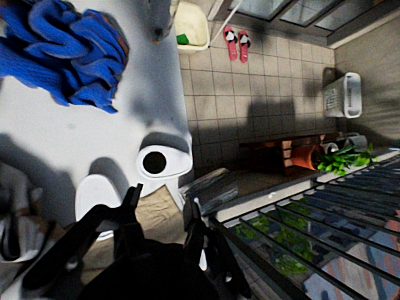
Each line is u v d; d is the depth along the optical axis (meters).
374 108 1.717
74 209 0.234
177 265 0.105
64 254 0.083
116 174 0.255
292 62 1.648
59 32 0.185
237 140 1.392
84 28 0.208
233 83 1.350
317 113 1.864
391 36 1.536
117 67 0.222
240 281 0.114
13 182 0.184
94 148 0.241
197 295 0.094
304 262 0.401
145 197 0.274
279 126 1.605
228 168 1.363
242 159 1.423
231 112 1.353
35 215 0.187
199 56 1.209
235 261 0.128
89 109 0.236
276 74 1.558
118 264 0.091
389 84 1.594
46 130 0.217
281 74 1.587
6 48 0.160
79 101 0.204
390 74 1.578
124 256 0.096
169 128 0.288
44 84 0.174
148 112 0.272
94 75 0.227
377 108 1.697
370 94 1.729
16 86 0.203
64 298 0.074
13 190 0.178
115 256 0.113
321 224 0.552
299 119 1.731
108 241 0.253
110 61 0.212
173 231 0.298
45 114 0.216
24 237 0.158
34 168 0.213
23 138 0.208
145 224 0.276
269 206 0.725
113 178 0.253
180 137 0.297
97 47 0.228
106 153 0.248
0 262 0.175
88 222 0.104
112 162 0.252
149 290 0.085
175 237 0.300
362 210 0.607
